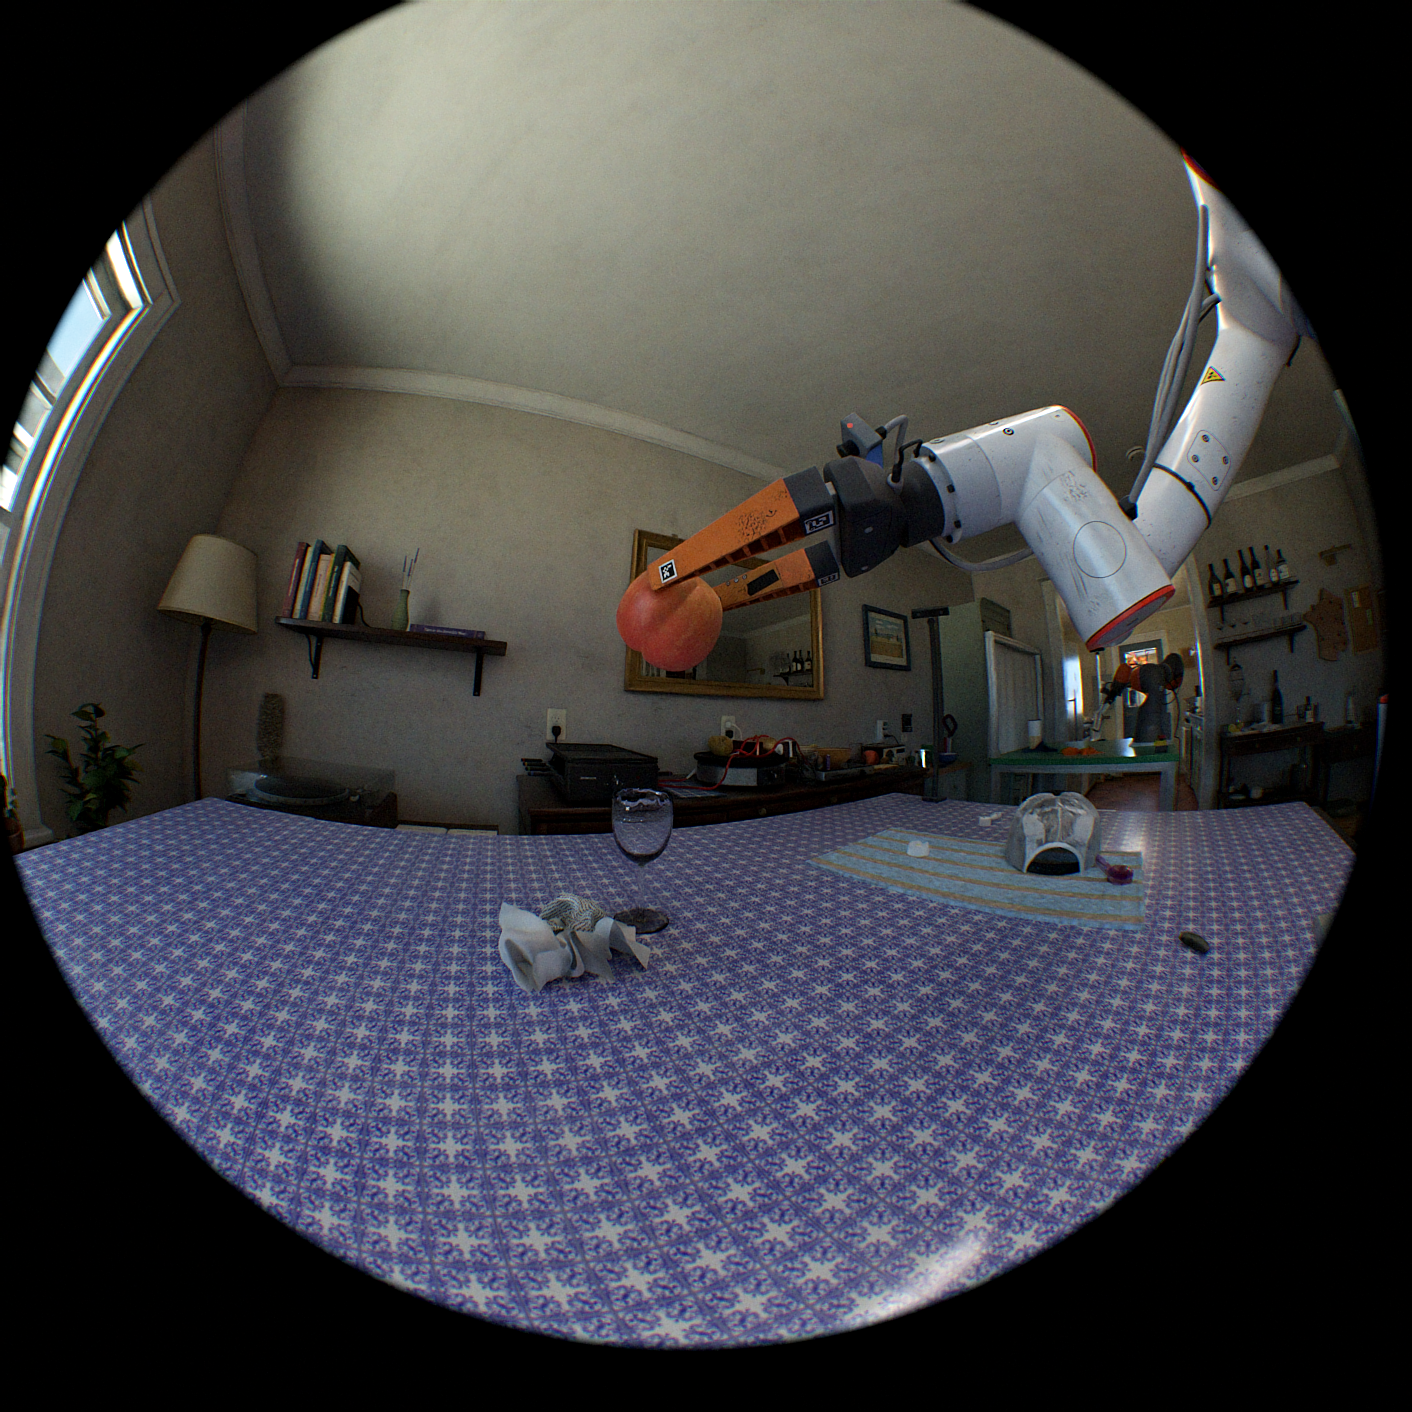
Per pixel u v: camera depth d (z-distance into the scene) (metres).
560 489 1.515
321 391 1.061
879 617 2.275
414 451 1.255
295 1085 0.067
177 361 0.337
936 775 1.049
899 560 2.504
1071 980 0.177
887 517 0.229
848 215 0.654
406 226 0.586
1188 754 2.334
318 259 0.551
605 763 0.959
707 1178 0.090
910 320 0.983
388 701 1.134
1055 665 2.307
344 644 1.082
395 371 1.172
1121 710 3.827
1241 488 0.785
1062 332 0.769
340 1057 0.113
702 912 0.462
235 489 0.876
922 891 0.456
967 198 0.469
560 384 1.425
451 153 0.400
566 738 1.398
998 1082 0.111
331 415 1.088
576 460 1.562
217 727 0.791
